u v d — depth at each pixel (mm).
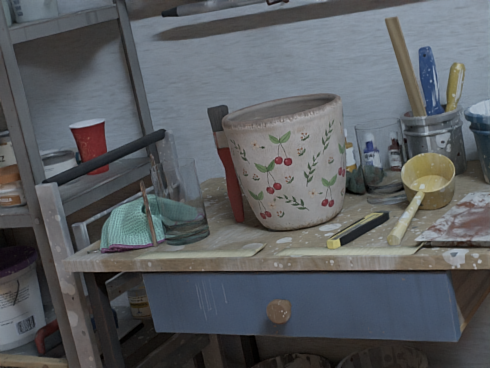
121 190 2217
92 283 1654
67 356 1855
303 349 2097
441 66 1758
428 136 1657
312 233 1509
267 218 1544
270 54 1923
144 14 2042
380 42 1802
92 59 2146
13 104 1730
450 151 1662
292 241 1489
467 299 1392
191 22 1991
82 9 2118
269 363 2049
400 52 1609
